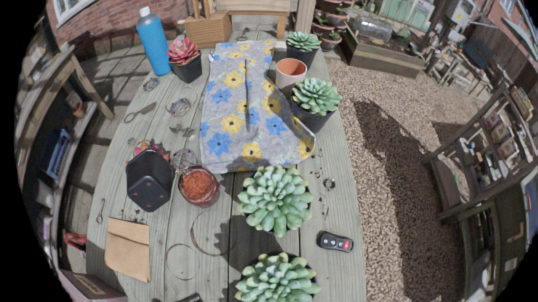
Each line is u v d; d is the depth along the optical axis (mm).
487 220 820
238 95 481
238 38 675
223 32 574
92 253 186
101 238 219
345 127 1436
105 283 154
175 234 274
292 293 163
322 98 350
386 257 864
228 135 400
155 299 184
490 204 560
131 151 356
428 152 1361
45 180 547
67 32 1247
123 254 208
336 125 457
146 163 251
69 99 840
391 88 1820
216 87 488
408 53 1877
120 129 386
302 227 312
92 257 180
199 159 370
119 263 193
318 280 254
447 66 1995
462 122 1700
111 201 276
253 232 299
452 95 2025
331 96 372
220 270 250
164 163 300
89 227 220
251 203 229
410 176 1228
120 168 326
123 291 166
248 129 412
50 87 446
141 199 231
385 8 3360
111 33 1713
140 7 1559
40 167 454
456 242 866
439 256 825
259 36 693
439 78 2238
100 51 1890
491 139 631
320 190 357
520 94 394
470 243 680
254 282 174
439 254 835
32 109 293
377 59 1845
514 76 2133
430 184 1177
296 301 161
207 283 231
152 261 231
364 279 252
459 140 962
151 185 237
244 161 365
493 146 600
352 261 275
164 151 370
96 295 90
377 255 883
